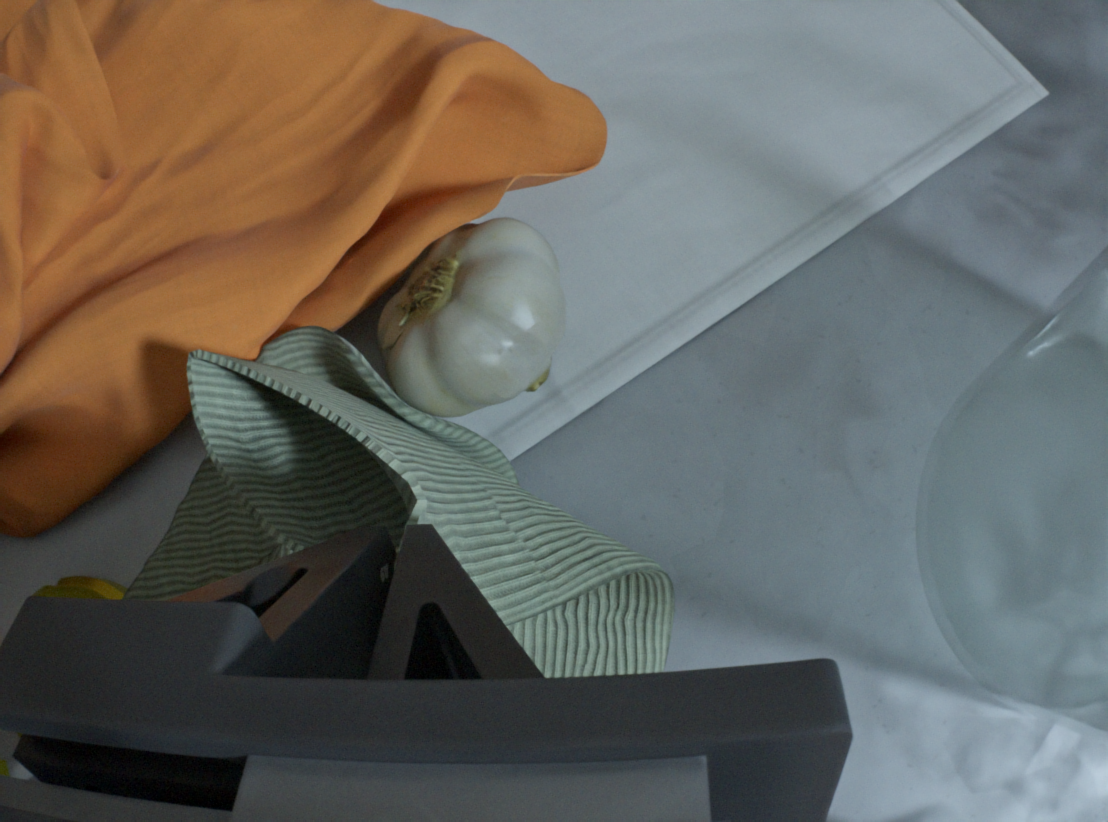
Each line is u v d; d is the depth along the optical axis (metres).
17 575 0.202
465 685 0.066
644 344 0.203
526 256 0.173
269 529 0.140
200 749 0.065
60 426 0.204
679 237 0.210
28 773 0.186
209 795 0.072
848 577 0.186
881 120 0.214
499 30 0.233
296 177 0.222
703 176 0.214
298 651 0.086
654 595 0.182
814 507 0.191
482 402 0.172
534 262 0.172
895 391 0.196
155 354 0.191
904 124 0.214
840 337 0.201
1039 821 0.164
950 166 0.211
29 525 0.195
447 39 0.210
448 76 0.197
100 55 0.231
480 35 0.212
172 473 0.205
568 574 0.156
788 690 0.062
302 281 0.197
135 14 0.222
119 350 0.191
